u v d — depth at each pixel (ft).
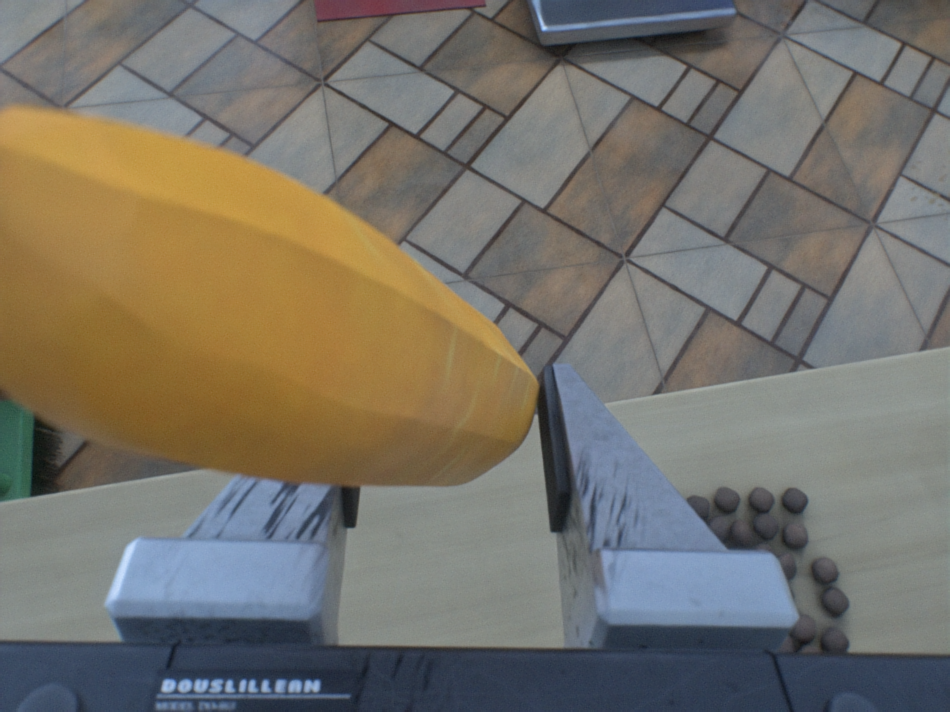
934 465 1.298
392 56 5.376
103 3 5.432
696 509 1.220
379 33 5.460
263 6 5.506
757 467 1.279
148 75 5.182
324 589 0.342
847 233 4.958
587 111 5.265
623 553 0.358
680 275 4.754
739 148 5.203
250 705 0.284
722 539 1.204
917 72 5.595
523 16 5.609
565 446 0.452
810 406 1.331
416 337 0.188
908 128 5.363
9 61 5.166
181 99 5.112
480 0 5.625
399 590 1.165
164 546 0.345
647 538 0.383
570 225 4.864
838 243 4.921
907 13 5.849
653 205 4.965
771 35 5.669
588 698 0.295
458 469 0.371
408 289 0.186
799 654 0.317
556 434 0.464
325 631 0.351
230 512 0.381
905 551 1.233
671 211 4.953
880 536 1.241
